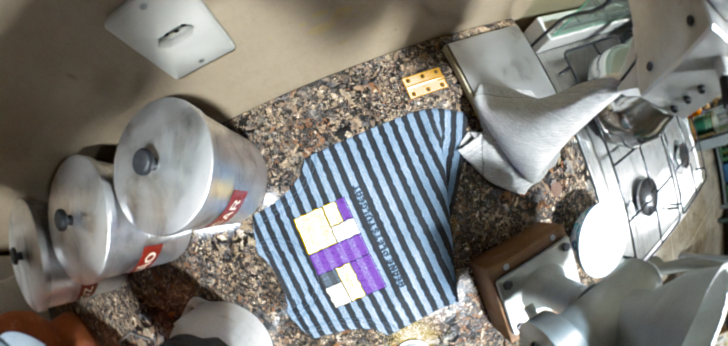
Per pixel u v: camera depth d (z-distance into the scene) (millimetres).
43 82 134
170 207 226
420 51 429
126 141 234
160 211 225
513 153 337
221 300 374
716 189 1292
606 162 430
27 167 192
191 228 258
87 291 268
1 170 147
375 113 415
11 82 98
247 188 327
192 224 237
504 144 343
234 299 375
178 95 291
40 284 174
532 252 320
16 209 185
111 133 273
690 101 86
